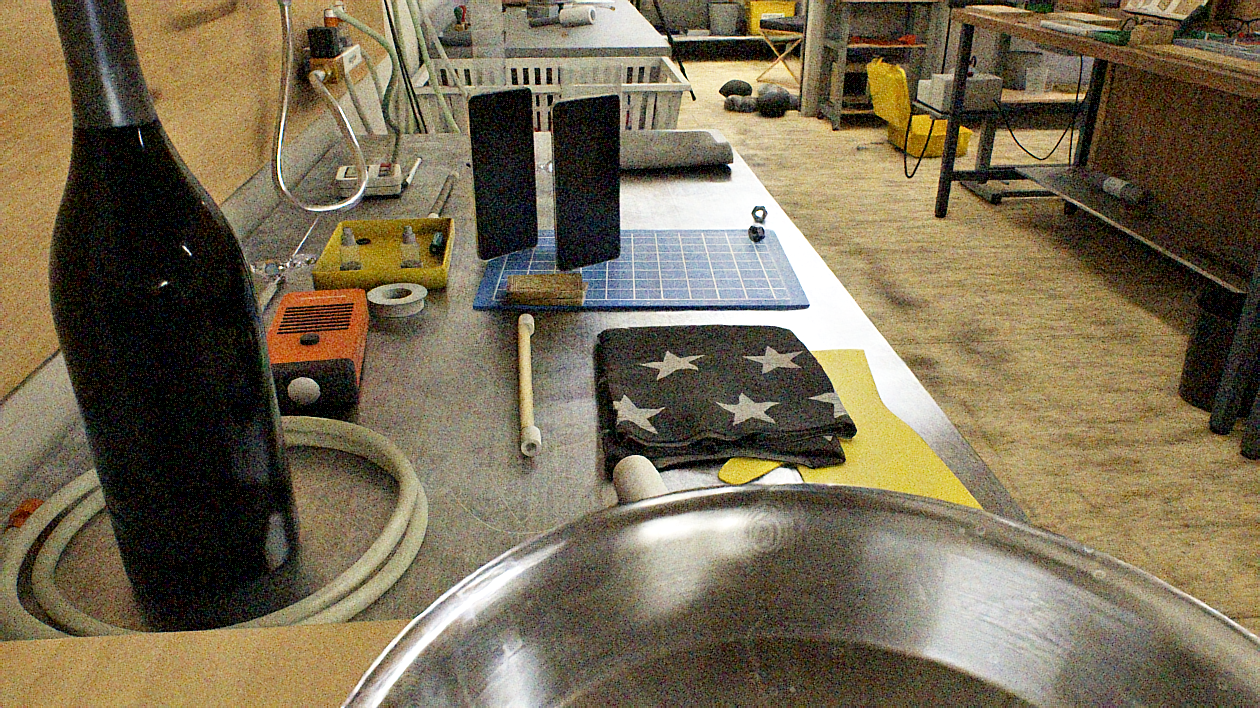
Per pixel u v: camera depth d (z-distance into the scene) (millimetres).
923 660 184
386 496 558
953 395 2561
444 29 2770
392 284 836
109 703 190
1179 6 3244
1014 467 2228
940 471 581
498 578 164
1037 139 5479
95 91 387
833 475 575
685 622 187
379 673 142
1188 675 154
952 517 180
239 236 1005
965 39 3743
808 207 4201
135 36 729
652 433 608
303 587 482
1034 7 3610
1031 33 3132
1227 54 2478
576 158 861
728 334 742
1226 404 2331
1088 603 167
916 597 184
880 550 185
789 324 792
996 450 2299
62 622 447
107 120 391
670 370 689
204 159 864
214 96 895
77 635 443
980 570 178
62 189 614
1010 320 3035
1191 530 2001
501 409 656
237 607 468
